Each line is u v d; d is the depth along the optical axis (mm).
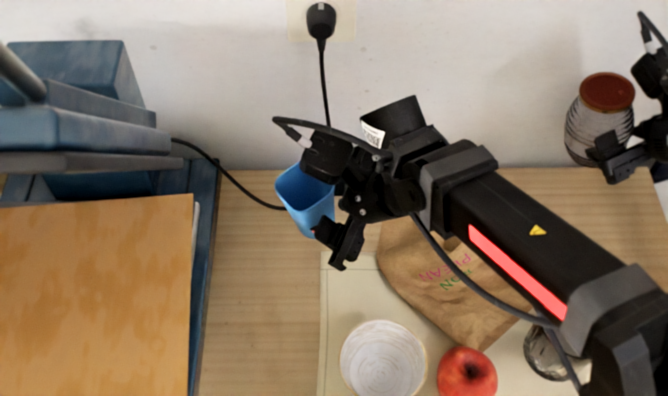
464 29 795
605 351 385
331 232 723
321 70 813
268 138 958
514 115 925
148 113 757
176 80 858
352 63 838
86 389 656
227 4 759
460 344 798
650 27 689
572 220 931
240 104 897
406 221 920
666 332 411
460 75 859
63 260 741
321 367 801
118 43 741
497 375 755
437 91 883
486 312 808
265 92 879
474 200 521
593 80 814
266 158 997
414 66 844
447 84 872
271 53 822
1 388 654
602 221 930
